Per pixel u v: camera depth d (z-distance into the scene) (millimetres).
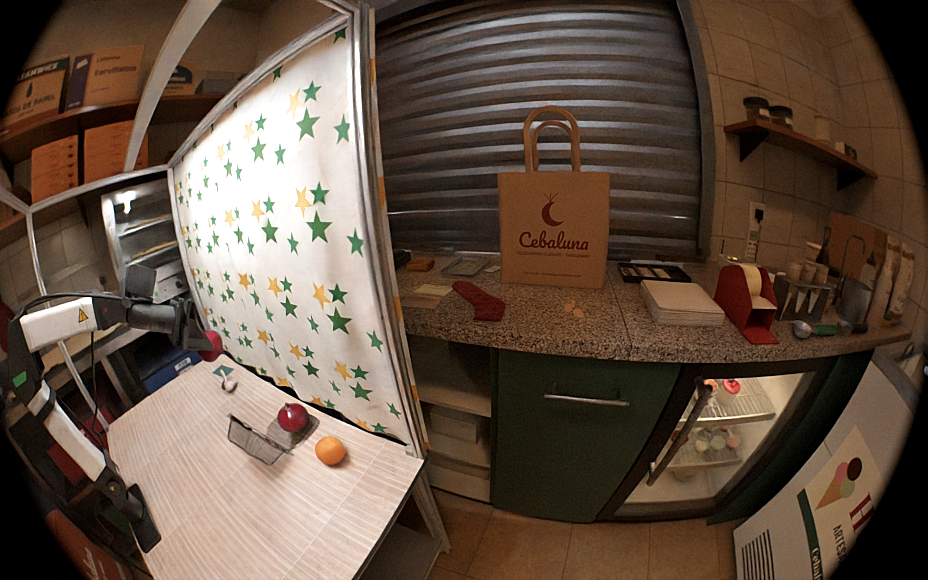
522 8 673
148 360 667
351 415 523
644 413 442
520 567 580
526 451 598
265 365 658
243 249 497
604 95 688
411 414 396
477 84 836
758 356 290
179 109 739
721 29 397
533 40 710
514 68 769
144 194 541
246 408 534
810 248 393
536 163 737
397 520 802
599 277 610
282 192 387
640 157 706
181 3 480
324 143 324
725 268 428
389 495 366
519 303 590
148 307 296
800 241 503
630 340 409
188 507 223
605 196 545
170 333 347
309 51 277
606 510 598
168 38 111
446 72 856
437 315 568
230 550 186
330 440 427
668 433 442
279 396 595
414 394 414
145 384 549
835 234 324
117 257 458
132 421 345
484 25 741
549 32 677
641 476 506
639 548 514
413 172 1030
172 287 710
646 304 513
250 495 310
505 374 537
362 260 359
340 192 342
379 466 426
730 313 394
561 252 629
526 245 657
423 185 1020
